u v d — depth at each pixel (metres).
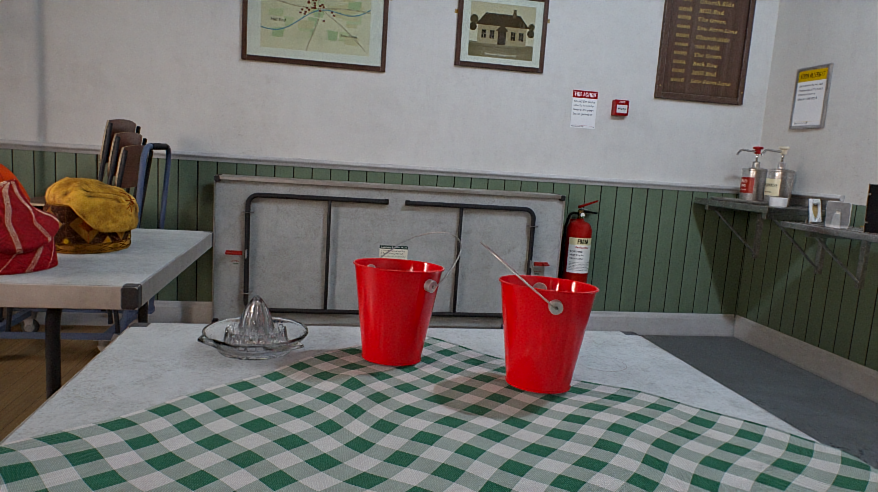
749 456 0.591
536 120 3.589
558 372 0.702
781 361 3.517
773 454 0.598
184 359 0.752
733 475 0.551
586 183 3.682
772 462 0.581
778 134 3.693
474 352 0.850
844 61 3.241
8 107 3.127
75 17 3.117
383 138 3.459
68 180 1.385
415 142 3.492
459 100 3.498
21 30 3.086
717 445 0.610
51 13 3.096
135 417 0.585
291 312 3.266
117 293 1.096
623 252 3.796
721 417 0.679
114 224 1.389
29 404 2.324
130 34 3.169
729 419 0.675
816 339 3.340
